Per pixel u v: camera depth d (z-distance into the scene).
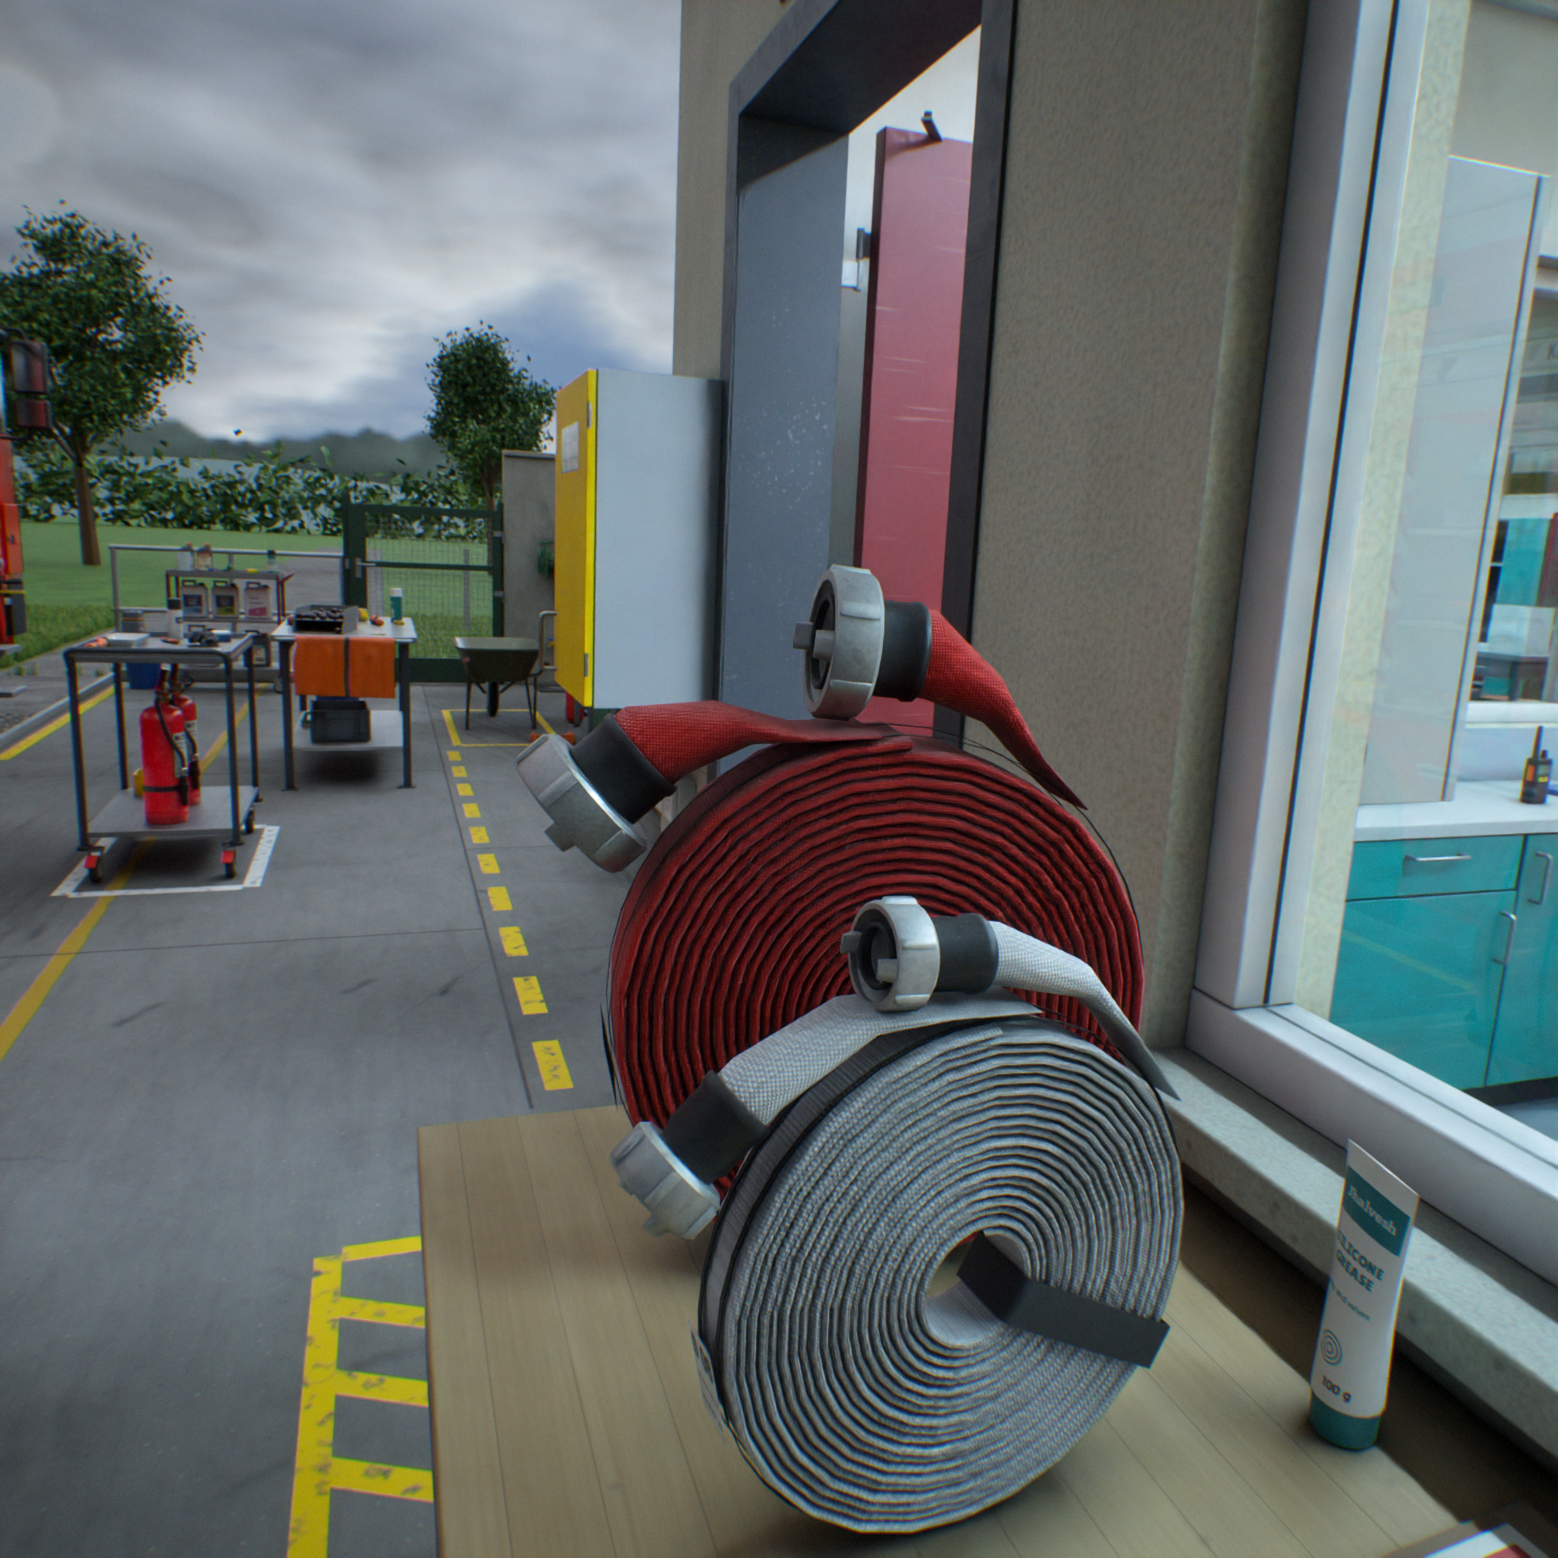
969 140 2.550
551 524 10.623
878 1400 0.569
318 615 6.264
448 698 9.709
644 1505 0.610
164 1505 1.676
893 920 0.526
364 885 4.589
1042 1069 0.573
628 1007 0.746
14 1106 2.769
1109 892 0.794
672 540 2.259
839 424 2.580
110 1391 1.888
